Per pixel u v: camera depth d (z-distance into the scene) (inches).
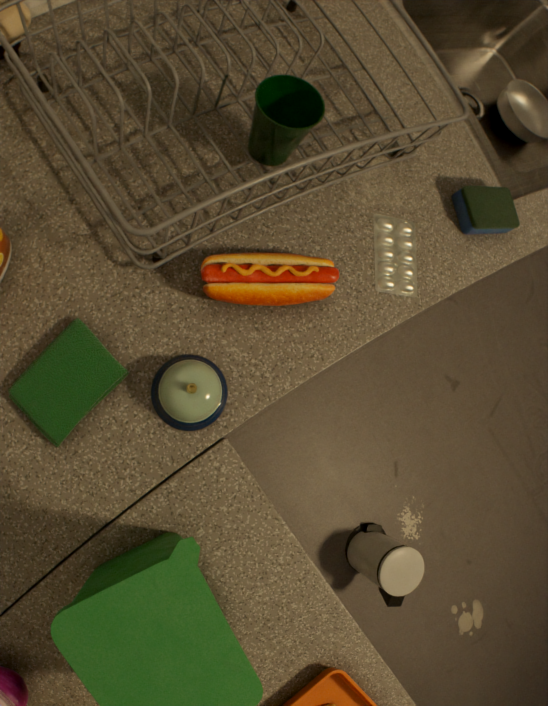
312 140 15.22
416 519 65.72
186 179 14.56
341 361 55.44
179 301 16.00
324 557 61.34
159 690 13.57
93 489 16.54
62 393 14.64
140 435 16.79
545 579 81.36
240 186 11.48
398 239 18.64
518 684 86.53
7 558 15.64
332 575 62.51
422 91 16.81
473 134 18.38
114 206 10.27
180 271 15.66
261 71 13.92
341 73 14.53
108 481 16.71
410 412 61.09
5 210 12.08
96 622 12.28
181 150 14.05
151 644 13.13
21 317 13.67
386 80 16.00
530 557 77.97
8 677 15.16
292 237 16.95
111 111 12.33
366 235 18.12
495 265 21.09
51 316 14.16
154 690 13.50
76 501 16.36
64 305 14.25
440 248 19.65
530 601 81.05
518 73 24.13
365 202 17.64
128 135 13.00
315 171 16.39
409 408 60.87
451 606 72.82
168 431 17.20
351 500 60.84
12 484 15.12
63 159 12.33
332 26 14.06
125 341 15.61
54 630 11.80
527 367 67.56
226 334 17.09
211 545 19.06
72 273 14.01
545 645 86.92
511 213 19.31
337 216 17.38
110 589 12.25
